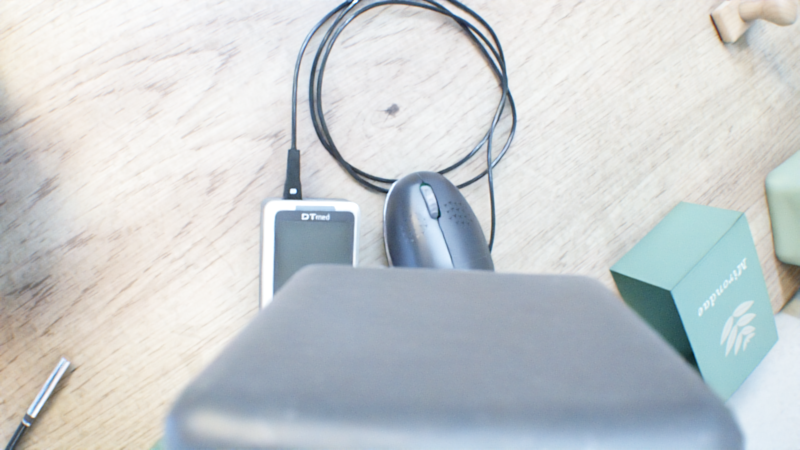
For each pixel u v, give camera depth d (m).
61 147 0.312
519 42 0.392
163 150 0.331
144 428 0.347
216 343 0.355
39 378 0.322
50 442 0.328
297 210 0.330
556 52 0.402
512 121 0.391
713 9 0.447
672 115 0.442
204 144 0.338
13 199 0.306
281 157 0.353
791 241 0.482
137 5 0.315
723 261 0.388
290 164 0.339
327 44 0.353
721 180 0.470
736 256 0.392
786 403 0.439
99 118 0.317
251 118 0.345
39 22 0.297
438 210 0.369
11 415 0.318
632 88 0.426
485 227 0.401
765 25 0.472
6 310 0.311
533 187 0.409
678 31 0.436
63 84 0.307
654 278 0.395
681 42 0.438
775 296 0.519
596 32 0.410
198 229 0.343
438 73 0.377
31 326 0.317
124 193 0.327
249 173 0.349
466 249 0.339
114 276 0.331
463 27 0.372
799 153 0.494
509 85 0.393
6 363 0.314
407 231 0.342
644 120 0.433
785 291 0.525
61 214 0.317
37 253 0.314
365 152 0.369
